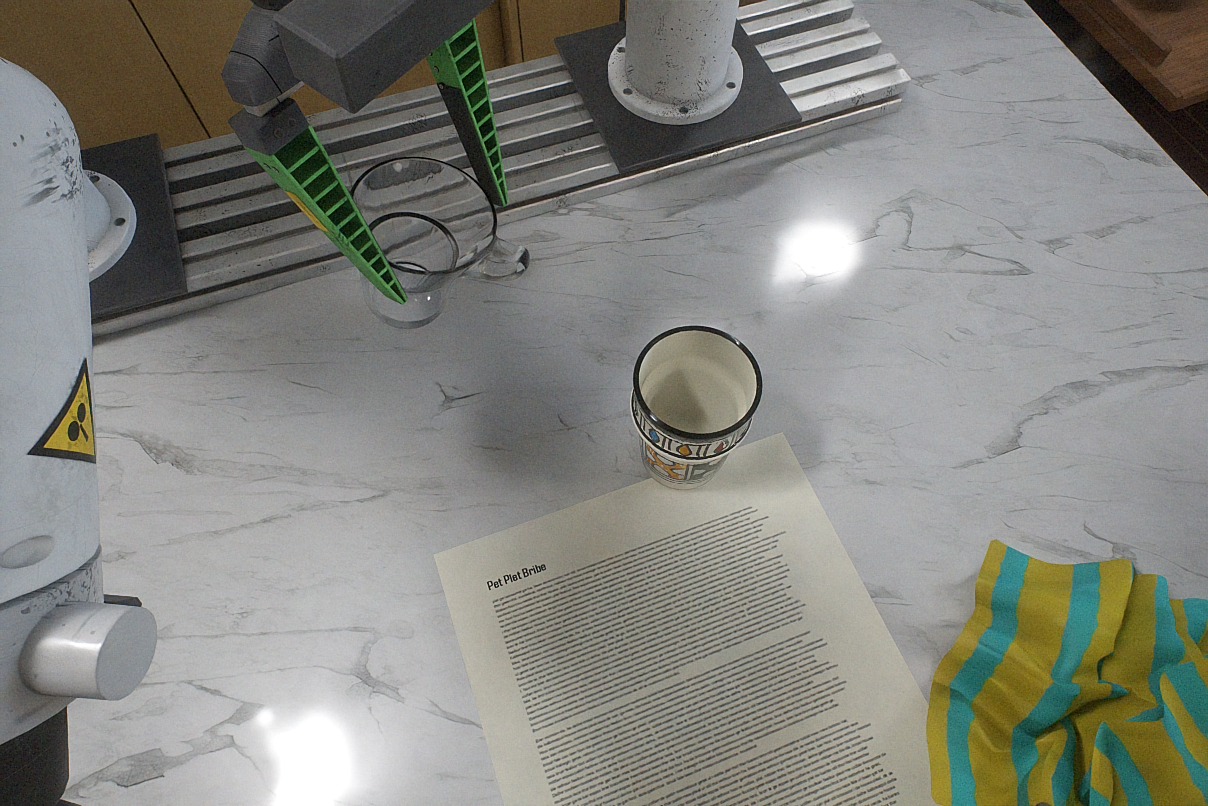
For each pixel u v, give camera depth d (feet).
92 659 0.516
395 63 0.930
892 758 1.723
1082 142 2.549
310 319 2.223
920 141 2.549
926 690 1.788
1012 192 2.454
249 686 1.780
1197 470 2.038
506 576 1.895
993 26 2.795
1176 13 3.188
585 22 5.516
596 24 5.566
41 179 0.499
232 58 1.090
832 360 2.177
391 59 0.921
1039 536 1.954
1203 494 2.009
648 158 2.305
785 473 2.022
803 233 2.377
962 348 2.198
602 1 5.430
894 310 2.254
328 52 0.855
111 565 1.902
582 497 1.989
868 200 2.437
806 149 2.531
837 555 1.926
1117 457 2.052
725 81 2.404
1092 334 2.222
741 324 2.228
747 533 1.949
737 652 1.820
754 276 2.304
